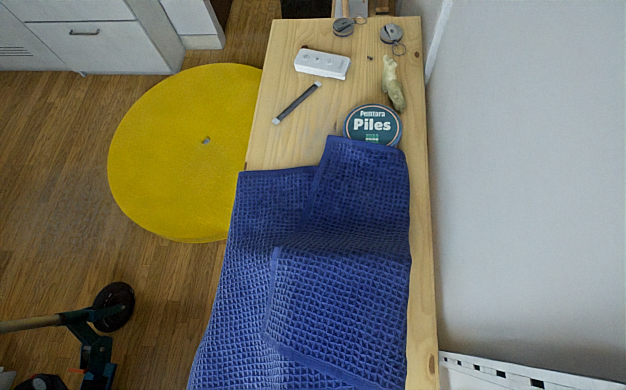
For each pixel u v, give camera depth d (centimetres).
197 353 44.1
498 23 29.8
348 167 49.1
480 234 31.9
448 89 45.9
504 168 27.3
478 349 31.1
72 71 209.7
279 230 46.0
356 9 116.8
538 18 23.0
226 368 41.3
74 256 158.6
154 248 156.5
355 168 48.7
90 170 177.9
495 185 29.0
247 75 183.6
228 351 41.7
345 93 57.0
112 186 162.6
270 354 38.3
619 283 15.0
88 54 185.4
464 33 39.8
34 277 156.2
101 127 189.2
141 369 135.7
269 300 40.1
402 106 53.3
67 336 143.8
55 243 162.3
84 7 156.7
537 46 23.0
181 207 154.5
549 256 20.5
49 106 199.4
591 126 17.3
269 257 42.1
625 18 15.4
